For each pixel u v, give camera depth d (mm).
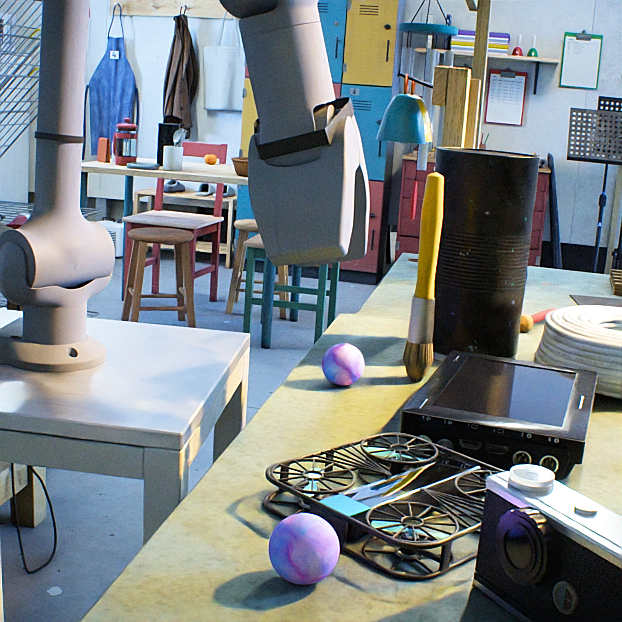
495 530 458
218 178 4015
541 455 622
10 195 5936
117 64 6054
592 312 897
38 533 2308
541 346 869
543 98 5589
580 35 5440
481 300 877
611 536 401
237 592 458
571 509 428
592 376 764
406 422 651
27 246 873
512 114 5635
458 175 864
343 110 758
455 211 871
